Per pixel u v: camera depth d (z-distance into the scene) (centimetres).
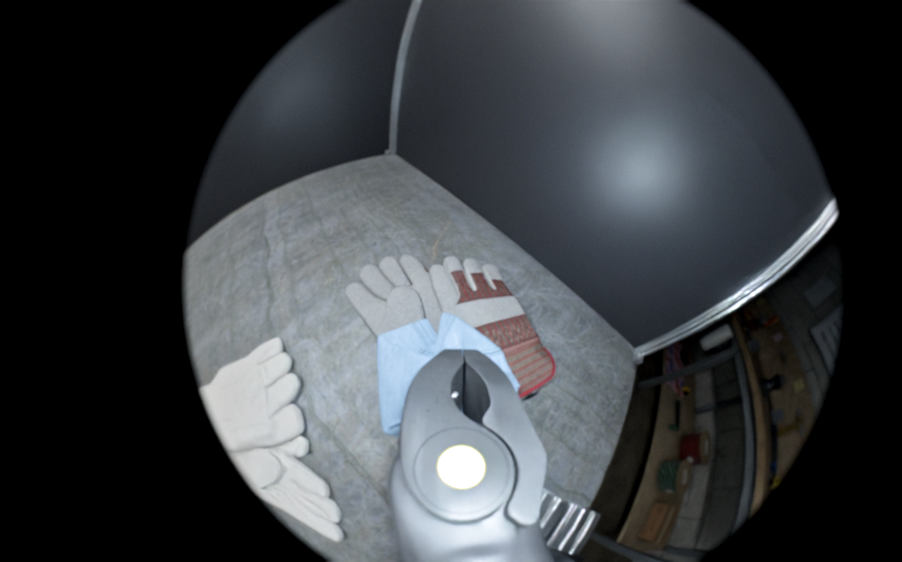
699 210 18.3
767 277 12.8
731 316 71.1
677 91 11.2
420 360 16.8
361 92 26.6
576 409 25.2
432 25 17.0
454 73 25.1
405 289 24.3
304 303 17.9
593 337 35.4
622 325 37.3
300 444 8.2
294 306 16.8
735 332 65.4
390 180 41.7
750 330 67.1
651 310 31.2
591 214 29.6
